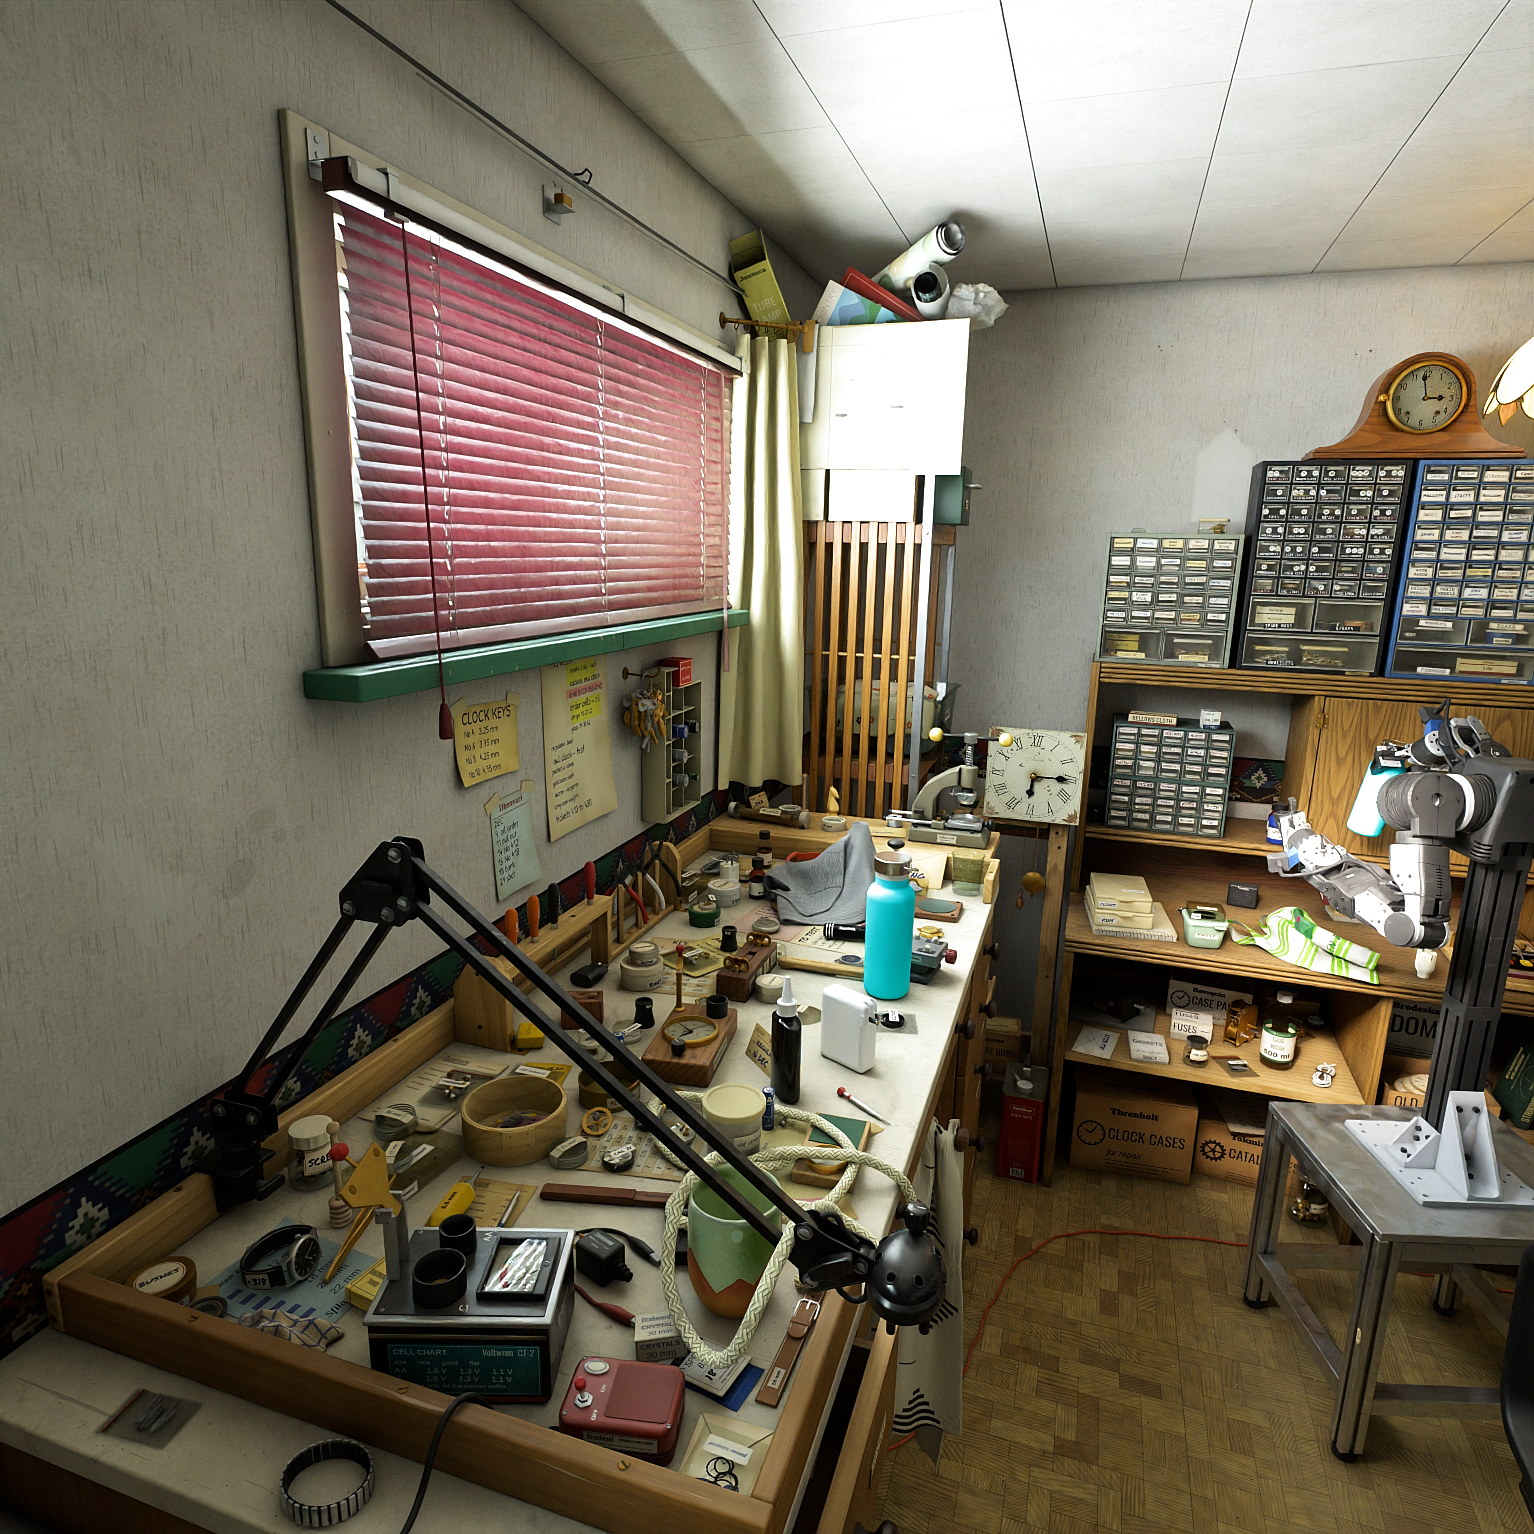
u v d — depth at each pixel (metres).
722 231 2.009
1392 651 2.326
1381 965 2.227
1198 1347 2.011
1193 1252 2.284
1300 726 2.510
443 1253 0.796
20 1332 0.827
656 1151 1.100
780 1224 0.859
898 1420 1.421
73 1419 0.753
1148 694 2.777
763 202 2.027
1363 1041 2.285
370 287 1.035
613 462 1.565
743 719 2.281
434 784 1.286
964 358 2.082
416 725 1.241
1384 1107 2.034
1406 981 2.146
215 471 0.930
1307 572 2.503
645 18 1.323
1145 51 1.381
